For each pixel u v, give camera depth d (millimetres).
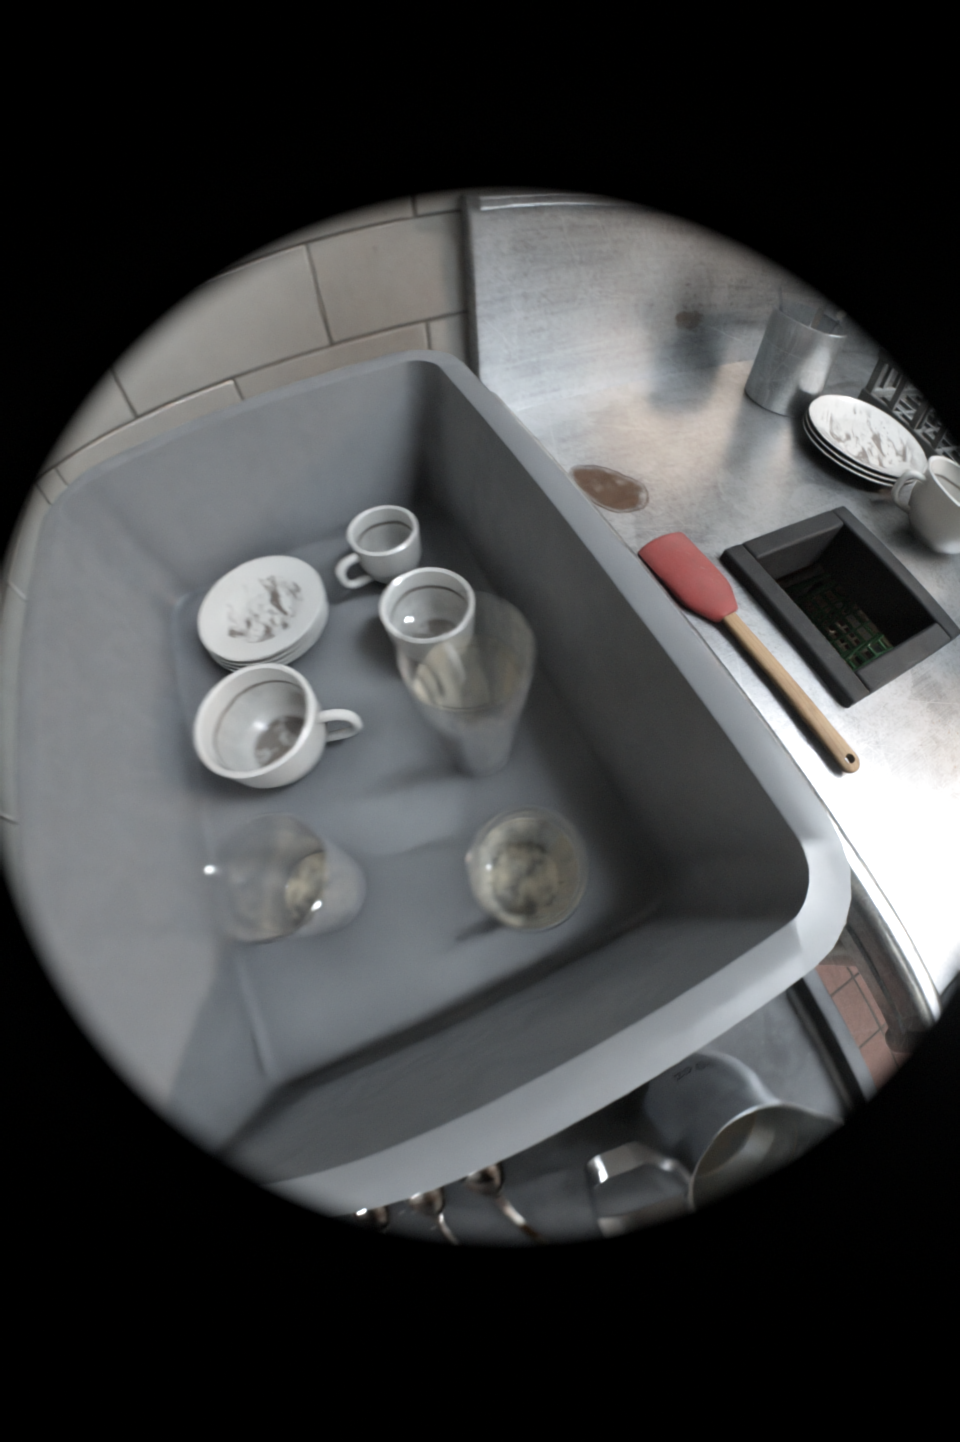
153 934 244
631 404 546
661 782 289
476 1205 244
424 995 298
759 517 458
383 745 375
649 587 258
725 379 581
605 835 343
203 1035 239
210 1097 215
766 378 522
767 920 197
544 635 372
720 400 555
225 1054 247
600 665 307
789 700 358
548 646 372
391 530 437
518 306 431
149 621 391
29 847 194
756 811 217
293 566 417
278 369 403
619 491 471
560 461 494
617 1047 164
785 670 366
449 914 320
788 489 479
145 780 301
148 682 353
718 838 253
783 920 187
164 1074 195
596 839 342
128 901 238
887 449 494
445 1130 152
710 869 269
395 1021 291
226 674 406
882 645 1061
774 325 472
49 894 186
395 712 388
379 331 417
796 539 429
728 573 424
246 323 354
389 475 450
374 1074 249
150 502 361
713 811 250
